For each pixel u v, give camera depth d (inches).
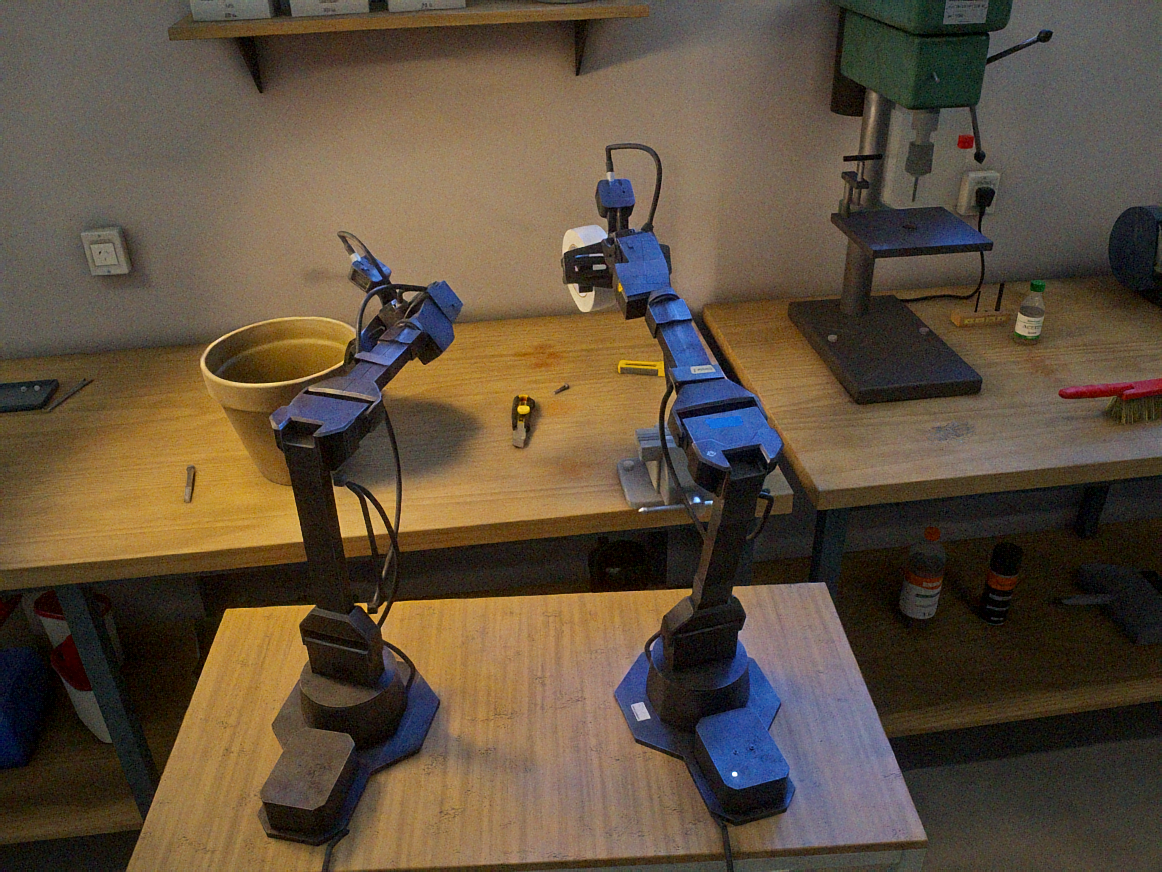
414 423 69.72
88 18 68.84
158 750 81.08
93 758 80.44
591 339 80.80
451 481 63.25
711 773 46.41
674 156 79.58
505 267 82.46
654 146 78.96
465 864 43.89
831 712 51.06
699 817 45.74
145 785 69.24
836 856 44.68
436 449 66.64
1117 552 100.40
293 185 76.71
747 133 79.41
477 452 66.19
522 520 59.54
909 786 84.83
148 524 59.93
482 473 63.97
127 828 75.08
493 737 50.19
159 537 58.76
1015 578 88.92
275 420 42.97
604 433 67.92
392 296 55.25
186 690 86.92
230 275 79.65
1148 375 73.33
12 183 73.74
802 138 80.22
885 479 62.25
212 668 54.87
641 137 78.45
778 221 83.61
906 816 45.45
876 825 45.08
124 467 65.60
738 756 46.09
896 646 89.61
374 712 48.70
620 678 53.55
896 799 46.28
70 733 82.81
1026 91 80.65
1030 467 63.02
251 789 47.66
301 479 43.59
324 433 42.03
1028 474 63.01
